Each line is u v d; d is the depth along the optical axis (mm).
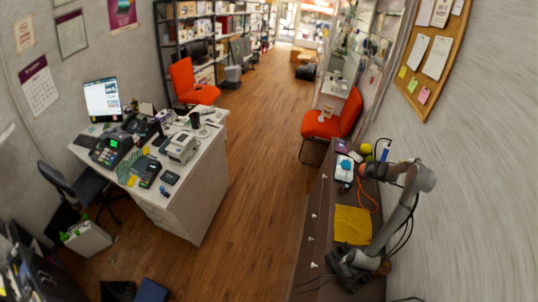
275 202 1748
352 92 1761
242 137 2386
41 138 695
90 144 999
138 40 1575
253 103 3054
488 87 254
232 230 1496
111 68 1363
